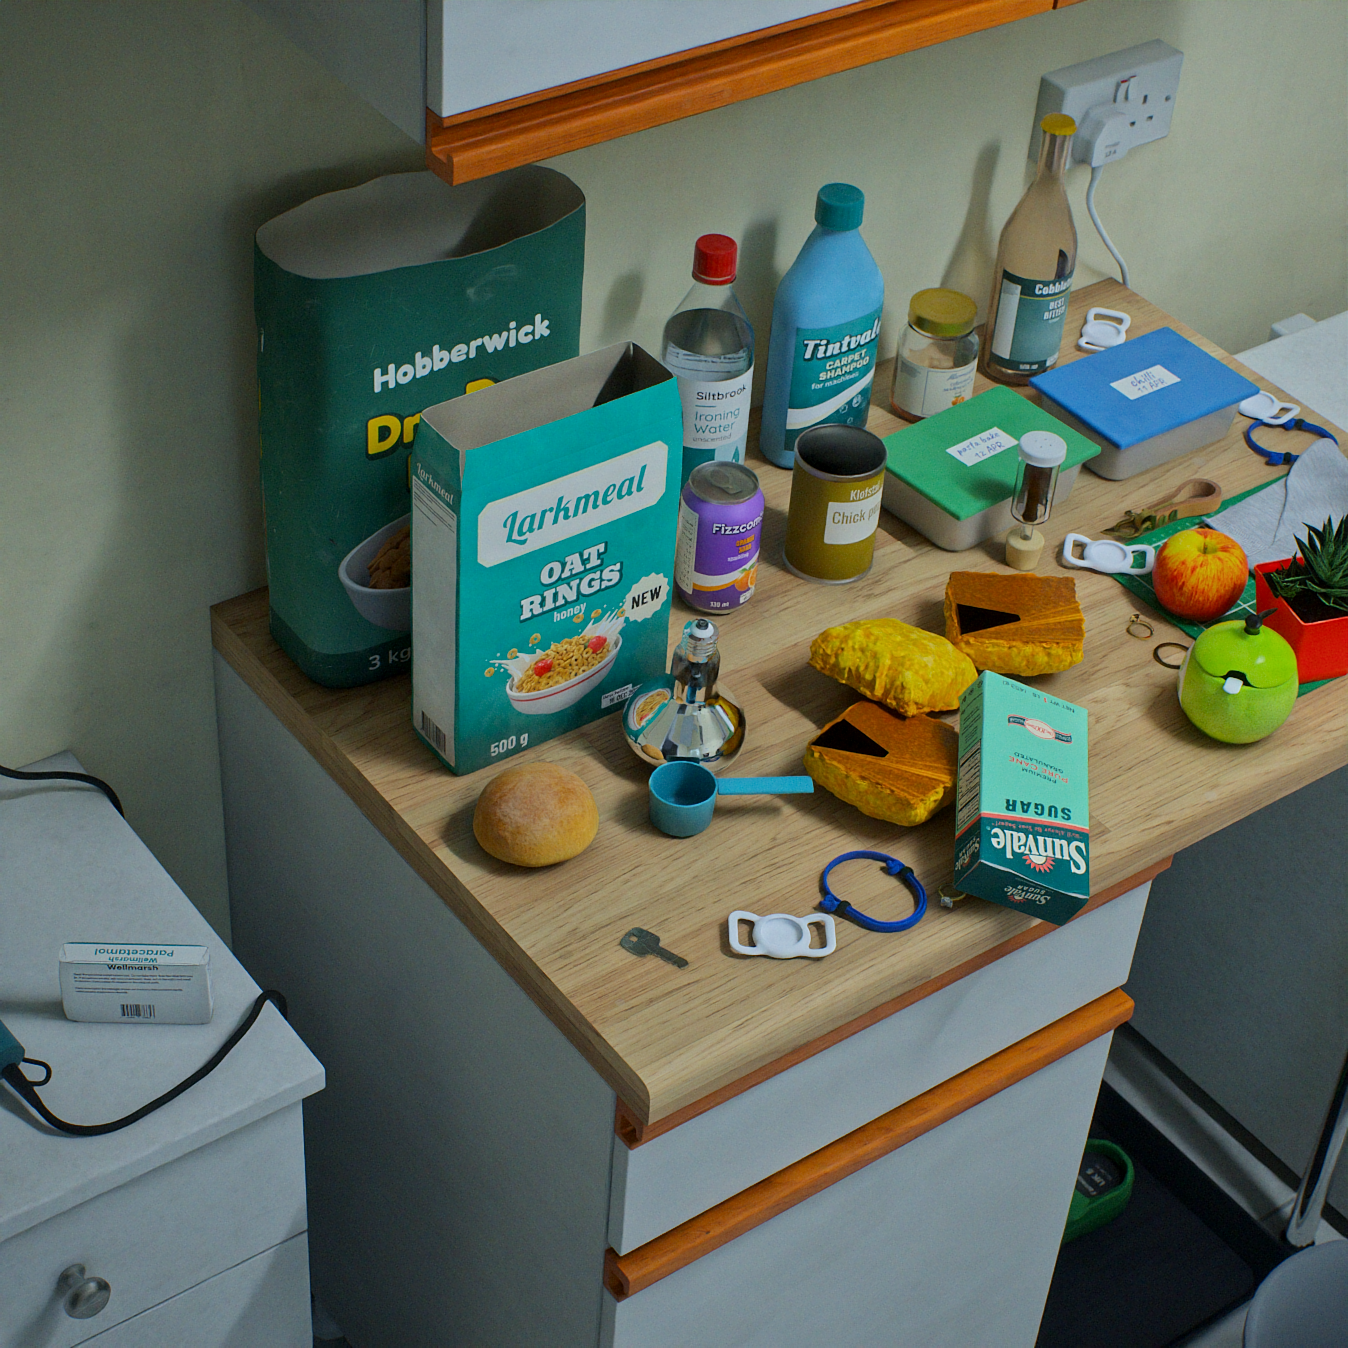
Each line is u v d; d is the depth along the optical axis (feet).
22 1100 5.912
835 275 7.102
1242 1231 9.140
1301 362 8.440
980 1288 7.476
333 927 6.910
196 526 6.660
